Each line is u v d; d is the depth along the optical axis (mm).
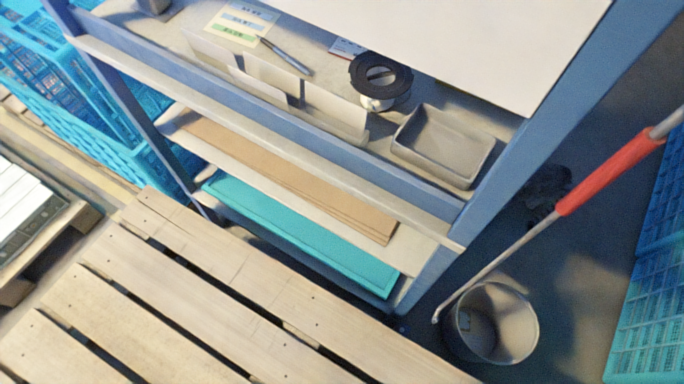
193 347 827
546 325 1353
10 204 1304
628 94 1816
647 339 1189
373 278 1068
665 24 199
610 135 1712
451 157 566
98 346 949
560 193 1453
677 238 1281
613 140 1700
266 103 550
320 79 636
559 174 1390
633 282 1403
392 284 1054
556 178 1384
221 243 931
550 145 300
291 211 1156
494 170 360
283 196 883
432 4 259
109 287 883
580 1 210
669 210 1404
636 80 1855
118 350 824
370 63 574
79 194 1566
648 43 210
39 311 868
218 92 583
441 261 585
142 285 886
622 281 1423
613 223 1526
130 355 820
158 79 634
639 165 1645
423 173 558
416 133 584
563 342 1328
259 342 833
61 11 635
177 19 696
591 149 1679
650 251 1394
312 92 555
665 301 1203
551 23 227
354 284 1092
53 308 861
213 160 924
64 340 832
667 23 198
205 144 944
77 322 848
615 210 1551
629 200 1571
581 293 1403
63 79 1428
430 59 296
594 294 1402
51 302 867
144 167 1113
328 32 684
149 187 997
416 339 1330
